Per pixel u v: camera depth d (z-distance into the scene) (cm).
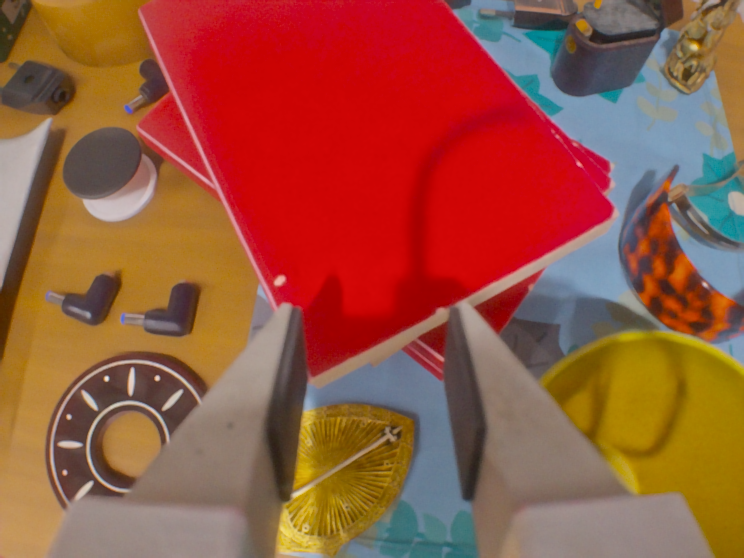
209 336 22.2
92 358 21.9
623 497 5.8
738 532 14.7
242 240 16.5
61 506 19.0
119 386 20.8
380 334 15.4
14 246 23.9
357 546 19.1
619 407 18.6
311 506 19.4
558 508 5.7
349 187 17.2
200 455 6.9
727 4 21.6
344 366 15.4
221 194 17.1
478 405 8.0
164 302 22.8
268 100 18.5
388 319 15.5
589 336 22.1
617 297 22.7
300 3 20.4
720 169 25.2
